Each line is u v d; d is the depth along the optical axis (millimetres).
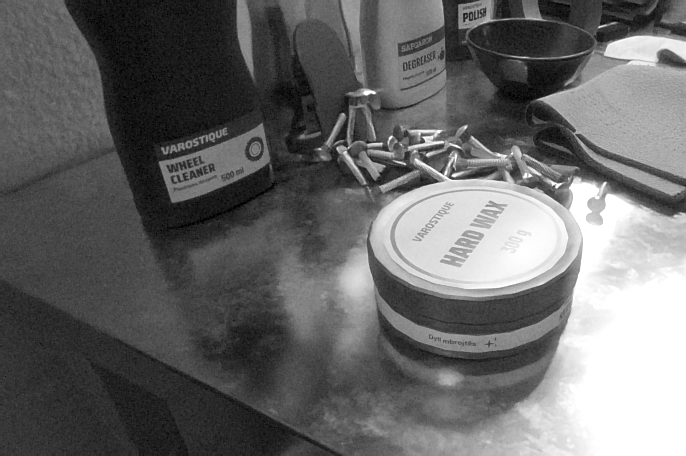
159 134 386
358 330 353
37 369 515
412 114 592
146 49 361
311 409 307
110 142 509
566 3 869
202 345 338
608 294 389
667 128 565
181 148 398
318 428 298
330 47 483
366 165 474
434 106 610
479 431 301
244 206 450
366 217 446
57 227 418
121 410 510
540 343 351
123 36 350
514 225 363
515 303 314
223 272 389
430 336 330
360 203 461
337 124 485
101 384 486
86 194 453
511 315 318
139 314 355
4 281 373
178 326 348
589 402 319
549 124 523
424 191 388
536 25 670
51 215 429
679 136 554
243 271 390
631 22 861
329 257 406
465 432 300
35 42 439
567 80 608
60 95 464
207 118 404
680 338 360
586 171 518
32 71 443
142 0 347
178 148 397
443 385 323
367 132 502
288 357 334
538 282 320
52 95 460
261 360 331
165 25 361
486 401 316
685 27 830
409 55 578
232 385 316
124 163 401
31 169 463
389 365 332
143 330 345
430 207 374
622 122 569
